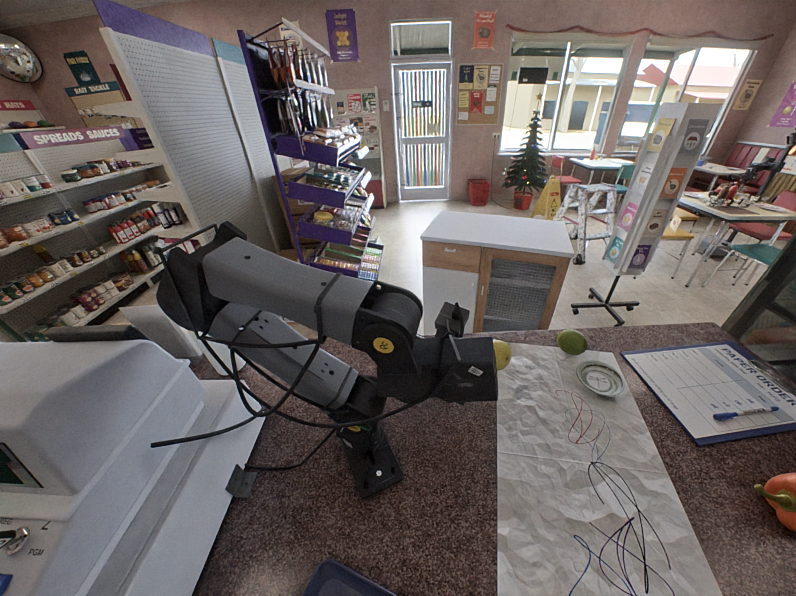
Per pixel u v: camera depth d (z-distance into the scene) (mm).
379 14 3485
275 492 415
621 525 360
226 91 2047
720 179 4519
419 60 3801
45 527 217
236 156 2214
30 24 3318
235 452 419
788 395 499
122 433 276
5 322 1946
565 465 433
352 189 1970
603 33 3561
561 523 368
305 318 279
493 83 3980
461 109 4196
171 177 1578
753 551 322
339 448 475
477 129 4381
